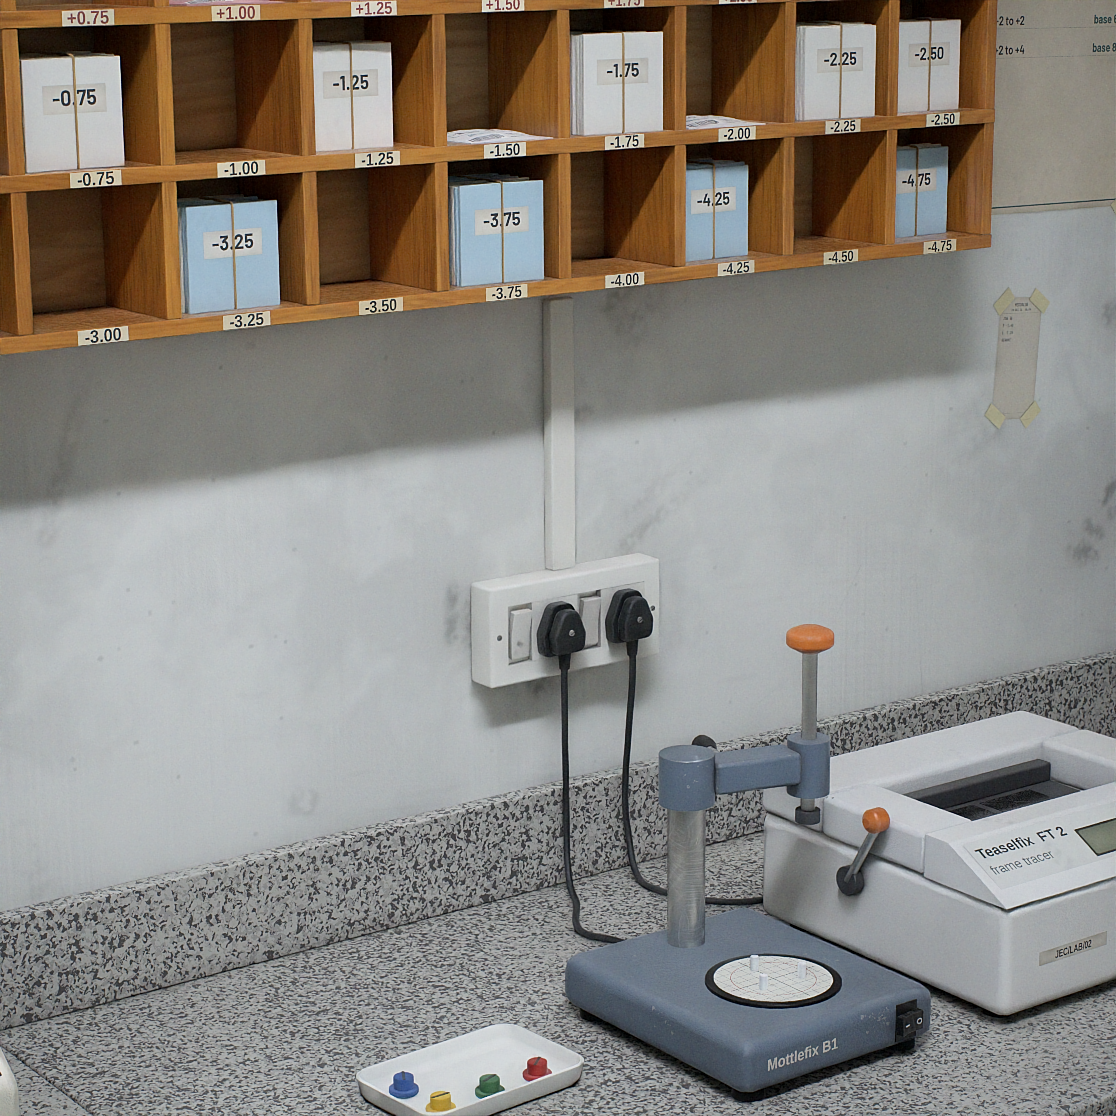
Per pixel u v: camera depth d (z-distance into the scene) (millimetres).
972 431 2646
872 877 2189
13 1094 1487
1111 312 2732
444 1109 1943
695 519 2457
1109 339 2737
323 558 2228
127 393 2094
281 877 2235
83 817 2140
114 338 1959
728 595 2498
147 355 2098
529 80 2181
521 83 2190
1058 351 2697
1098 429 2752
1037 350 2678
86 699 2122
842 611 2587
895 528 2609
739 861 2468
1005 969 2083
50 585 2085
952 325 2604
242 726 2212
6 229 1907
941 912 2128
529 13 2168
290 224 2054
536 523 2351
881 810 2152
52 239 2025
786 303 2474
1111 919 2143
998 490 2683
